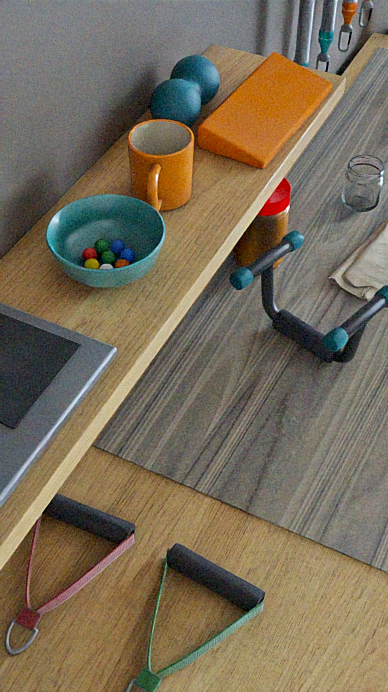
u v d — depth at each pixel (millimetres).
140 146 958
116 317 848
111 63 978
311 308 1360
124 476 1151
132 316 849
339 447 1179
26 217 926
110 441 1187
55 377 778
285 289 1389
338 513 1109
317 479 1144
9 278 887
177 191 941
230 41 1270
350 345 1218
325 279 1405
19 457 721
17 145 865
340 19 1748
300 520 1102
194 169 1012
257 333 1324
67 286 878
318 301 1370
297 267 1425
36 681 967
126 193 982
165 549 1078
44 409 756
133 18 989
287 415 1216
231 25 1253
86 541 1086
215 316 1349
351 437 1190
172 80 1028
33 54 837
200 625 1010
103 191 984
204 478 1145
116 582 1048
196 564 1031
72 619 1016
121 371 801
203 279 901
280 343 1309
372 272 1401
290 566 1061
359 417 1213
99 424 776
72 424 759
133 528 1073
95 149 1013
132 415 1217
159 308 857
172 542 1084
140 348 820
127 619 1016
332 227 1494
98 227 911
